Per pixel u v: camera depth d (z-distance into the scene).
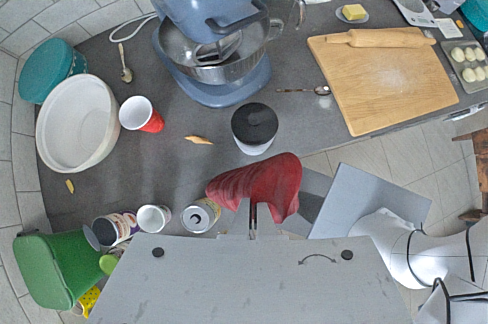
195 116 0.518
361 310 0.061
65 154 0.457
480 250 0.165
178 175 0.503
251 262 0.088
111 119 0.396
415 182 1.383
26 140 0.478
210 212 0.389
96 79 0.407
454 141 1.411
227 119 0.516
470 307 0.130
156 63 0.536
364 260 0.084
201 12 0.212
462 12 0.559
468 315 0.125
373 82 0.505
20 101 0.464
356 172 0.511
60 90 0.422
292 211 0.229
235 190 0.218
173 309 0.064
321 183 1.382
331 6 0.554
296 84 0.524
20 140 0.452
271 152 0.506
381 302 0.062
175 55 0.414
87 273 0.385
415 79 0.506
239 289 0.074
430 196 1.368
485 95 0.520
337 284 0.074
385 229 0.400
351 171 0.511
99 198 0.499
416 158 1.402
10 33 0.345
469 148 1.402
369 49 0.516
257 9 0.255
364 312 0.060
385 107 0.497
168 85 0.528
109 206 0.495
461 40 0.546
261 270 0.084
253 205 0.162
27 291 0.309
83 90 0.462
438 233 1.332
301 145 0.507
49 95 0.403
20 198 0.410
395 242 0.338
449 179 1.379
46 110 0.416
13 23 0.322
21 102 0.468
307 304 0.067
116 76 0.535
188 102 0.522
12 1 0.259
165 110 0.521
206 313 0.064
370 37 0.466
